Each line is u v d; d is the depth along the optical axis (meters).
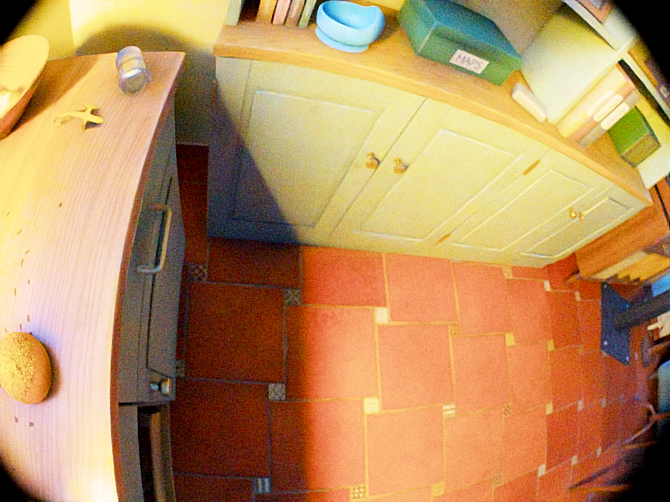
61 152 0.334
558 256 1.428
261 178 0.864
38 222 0.297
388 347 1.207
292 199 0.963
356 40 0.522
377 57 0.572
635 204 0.945
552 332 1.477
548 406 1.308
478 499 1.051
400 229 1.149
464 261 1.454
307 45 0.530
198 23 0.732
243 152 0.767
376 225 1.119
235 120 0.665
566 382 1.393
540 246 1.314
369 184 0.903
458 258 1.431
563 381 1.389
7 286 0.259
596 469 1.248
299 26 0.548
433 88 0.587
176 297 0.871
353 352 1.165
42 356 0.237
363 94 0.616
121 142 0.365
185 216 1.174
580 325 1.572
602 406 1.422
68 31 0.601
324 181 0.889
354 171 0.849
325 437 1.026
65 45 0.621
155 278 0.566
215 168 0.809
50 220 0.303
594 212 1.027
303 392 1.067
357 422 1.073
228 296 1.117
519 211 1.038
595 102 0.585
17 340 0.223
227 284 1.132
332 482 0.968
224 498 0.854
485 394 1.241
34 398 0.218
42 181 0.314
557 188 0.898
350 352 1.163
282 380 1.064
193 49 0.814
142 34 0.722
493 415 1.215
